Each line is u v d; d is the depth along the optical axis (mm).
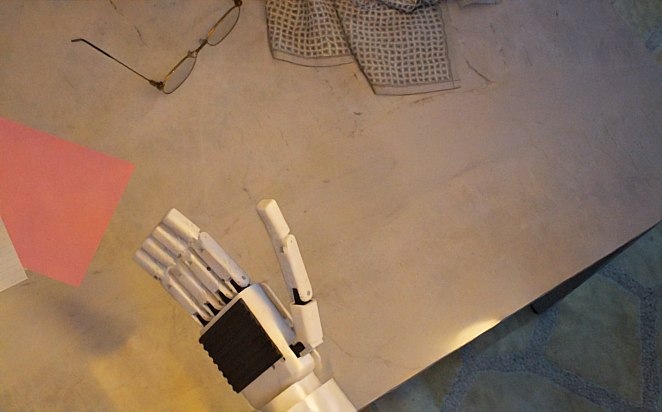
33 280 903
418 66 985
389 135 961
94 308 895
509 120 968
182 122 962
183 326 891
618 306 1696
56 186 935
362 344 887
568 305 1695
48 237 917
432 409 1629
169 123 962
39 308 894
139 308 896
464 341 890
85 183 937
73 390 869
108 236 920
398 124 965
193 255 703
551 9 1014
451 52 991
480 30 1004
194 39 995
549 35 1003
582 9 1015
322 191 939
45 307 895
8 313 892
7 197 931
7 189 933
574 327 1682
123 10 1006
